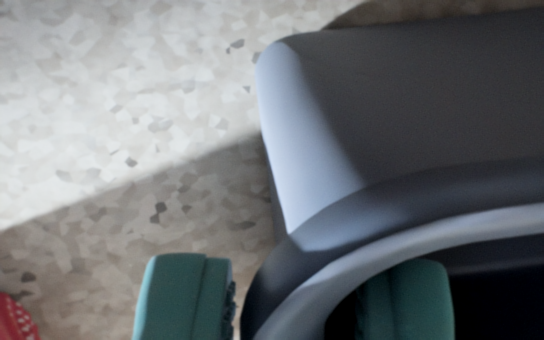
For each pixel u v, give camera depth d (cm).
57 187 30.2
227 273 18.1
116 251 31.4
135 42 28.5
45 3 27.7
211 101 29.6
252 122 30.0
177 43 28.7
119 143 29.8
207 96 29.5
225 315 17.6
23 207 30.3
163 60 28.8
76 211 30.6
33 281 31.5
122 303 32.3
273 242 32.0
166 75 29.0
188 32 28.5
